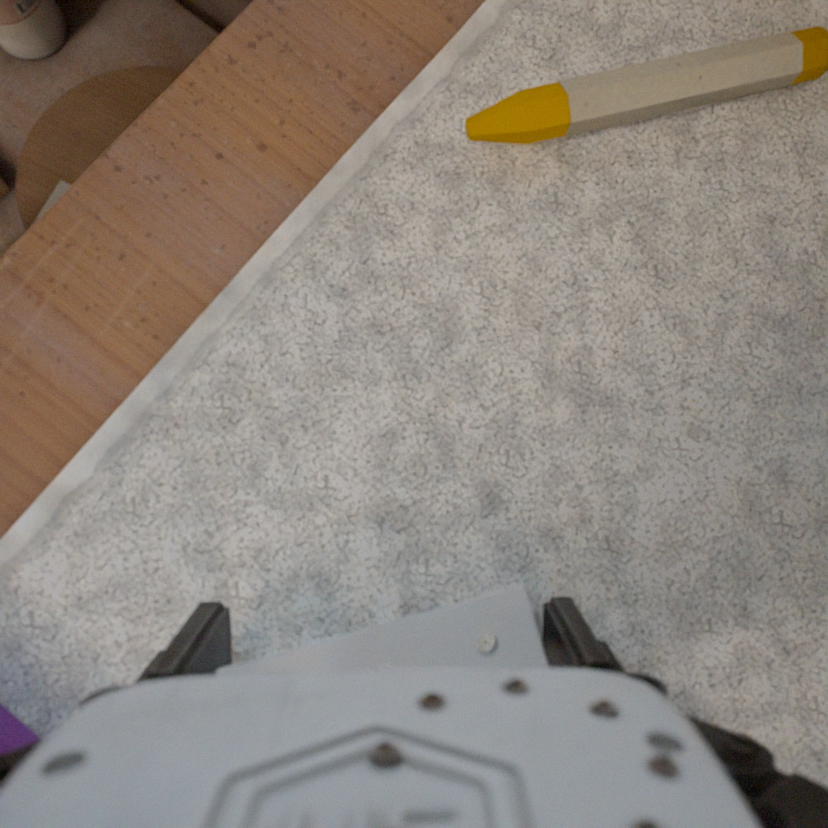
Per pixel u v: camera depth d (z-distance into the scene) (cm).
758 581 20.5
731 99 22.7
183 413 19.8
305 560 19.5
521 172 21.7
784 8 23.4
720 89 21.3
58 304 20.4
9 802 8.6
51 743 9.8
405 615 19.5
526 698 11.0
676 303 21.5
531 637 16.0
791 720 20.0
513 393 20.7
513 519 20.1
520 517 20.2
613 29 22.7
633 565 20.2
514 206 21.5
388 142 21.5
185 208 21.1
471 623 15.9
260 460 19.8
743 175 22.3
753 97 22.7
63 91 85.8
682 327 21.4
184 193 21.1
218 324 20.3
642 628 20.0
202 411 19.9
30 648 18.6
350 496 19.9
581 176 21.9
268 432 19.9
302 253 20.8
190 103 21.6
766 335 21.6
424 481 20.1
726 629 20.2
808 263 22.1
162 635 18.9
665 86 20.9
